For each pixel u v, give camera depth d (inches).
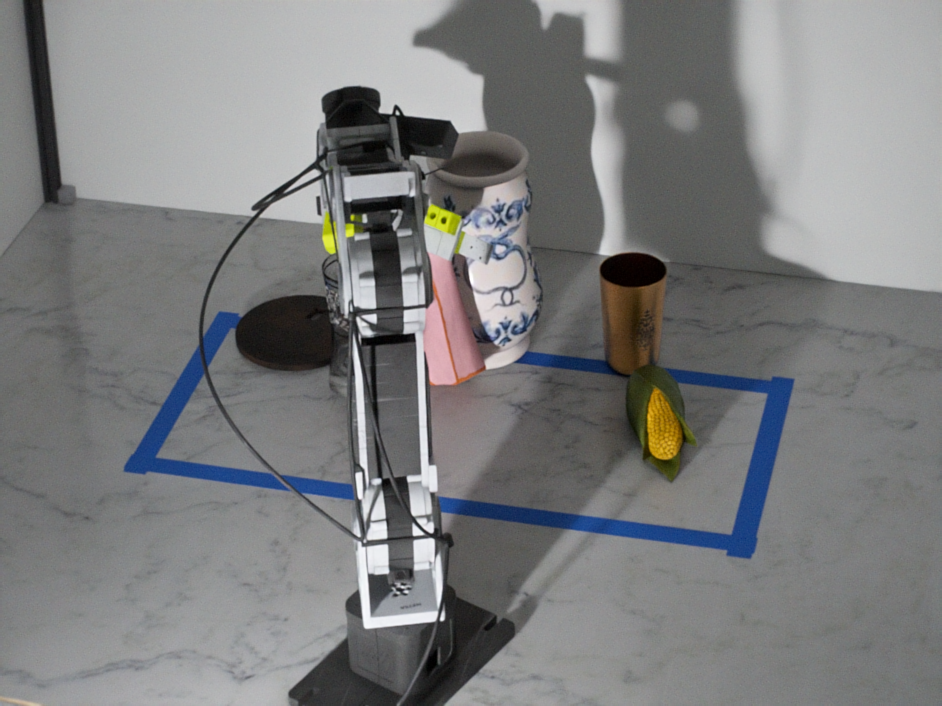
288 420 103.68
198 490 99.42
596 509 97.59
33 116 118.61
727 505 97.56
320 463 100.87
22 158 117.80
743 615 91.48
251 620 92.03
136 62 116.70
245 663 89.84
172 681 89.03
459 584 93.63
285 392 105.56
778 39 107.48
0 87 114.33
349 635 87.98
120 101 117.98
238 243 116.92
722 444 101.27
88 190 120.94
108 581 94.30
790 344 107.82
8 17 114.39
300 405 104.65
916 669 88.40
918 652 89.24
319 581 94.01
